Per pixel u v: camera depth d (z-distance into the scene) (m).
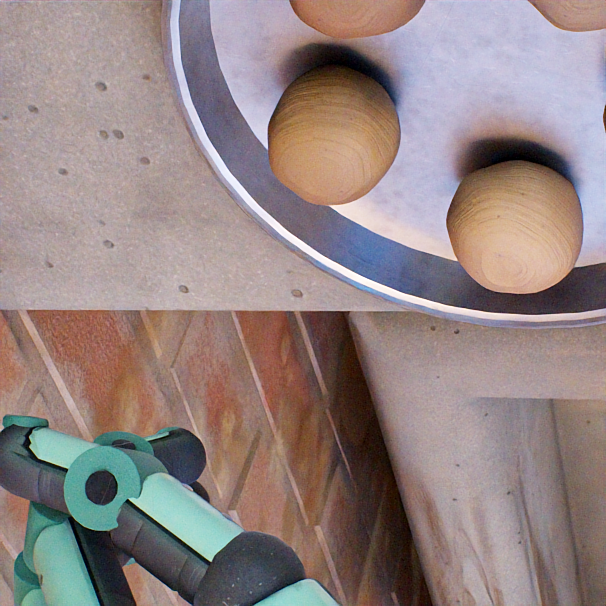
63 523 0.258
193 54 0.453
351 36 0.406
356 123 0.434
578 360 0.945
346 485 1.149
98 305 0.573
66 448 0.248
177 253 0.541
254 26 0.454
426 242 0.504
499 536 1.124
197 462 0.290
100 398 0.739
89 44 0.478
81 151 0.515
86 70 0.487
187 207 0.523
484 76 0.447
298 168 0.442
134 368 0.778
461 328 0.970
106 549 0.255
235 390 0.920
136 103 0.492
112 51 0.478
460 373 0.979
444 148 0.472
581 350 0.944
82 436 0.727
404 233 0.503
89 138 0.509
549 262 0.449
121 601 0.243
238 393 0.925
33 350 0.680
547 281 0.456
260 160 0.487
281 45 0.457
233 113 0.478
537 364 0.955
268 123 0.451
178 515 0.239
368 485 1.189
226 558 0.234
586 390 0.962
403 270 0.503
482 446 1.053
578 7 0.379
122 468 0.243
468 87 0.452
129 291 0.563
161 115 0.494
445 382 0.989
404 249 0.506
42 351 0.686
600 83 0.439
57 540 0.255
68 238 0.549
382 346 0.990
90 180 0.524
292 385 1.021
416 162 0.479
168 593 0.825
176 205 0.523
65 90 0.495
